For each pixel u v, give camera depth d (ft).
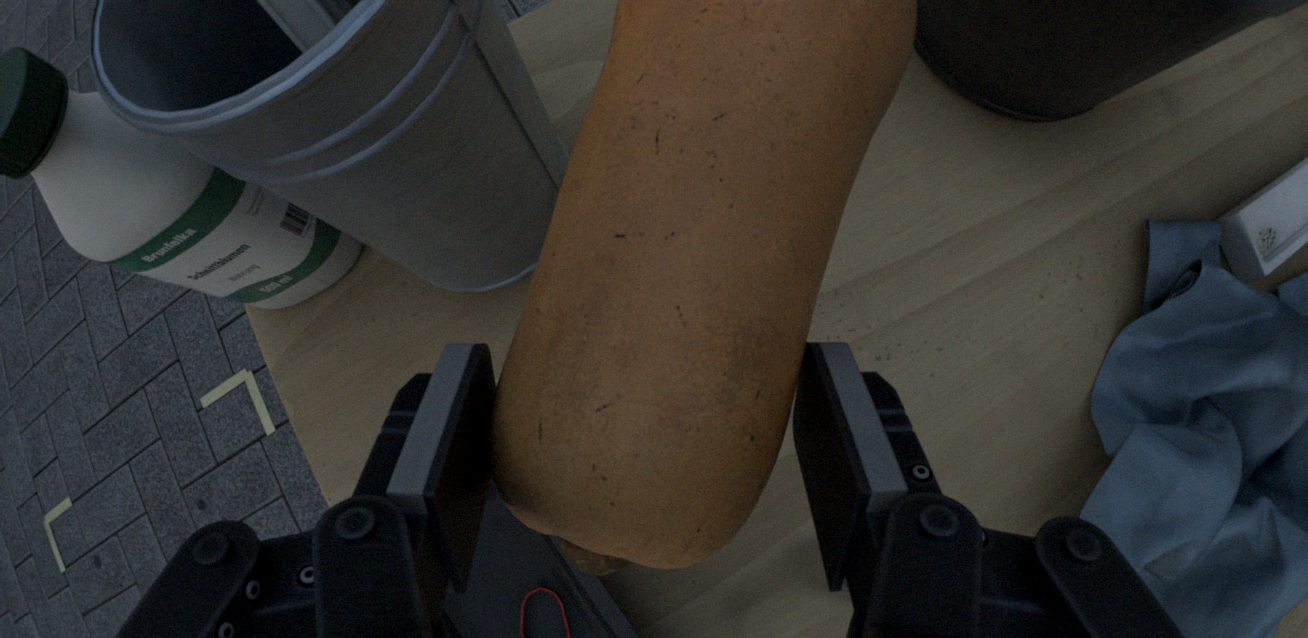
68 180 0.517
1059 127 0.997
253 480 3.446
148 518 3.462
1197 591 0.790
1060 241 0.972
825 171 0.335
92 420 3.552
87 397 3.575
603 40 1.055
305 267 0.908
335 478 0.982
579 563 0.351
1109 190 0.979
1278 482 0.783
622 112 0.338
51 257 3.740
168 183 0.592
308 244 0.872
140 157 0.557
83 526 3.462
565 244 0.340
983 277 0.972
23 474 3.537
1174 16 0.548
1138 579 0.214
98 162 0.526
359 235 0.675
